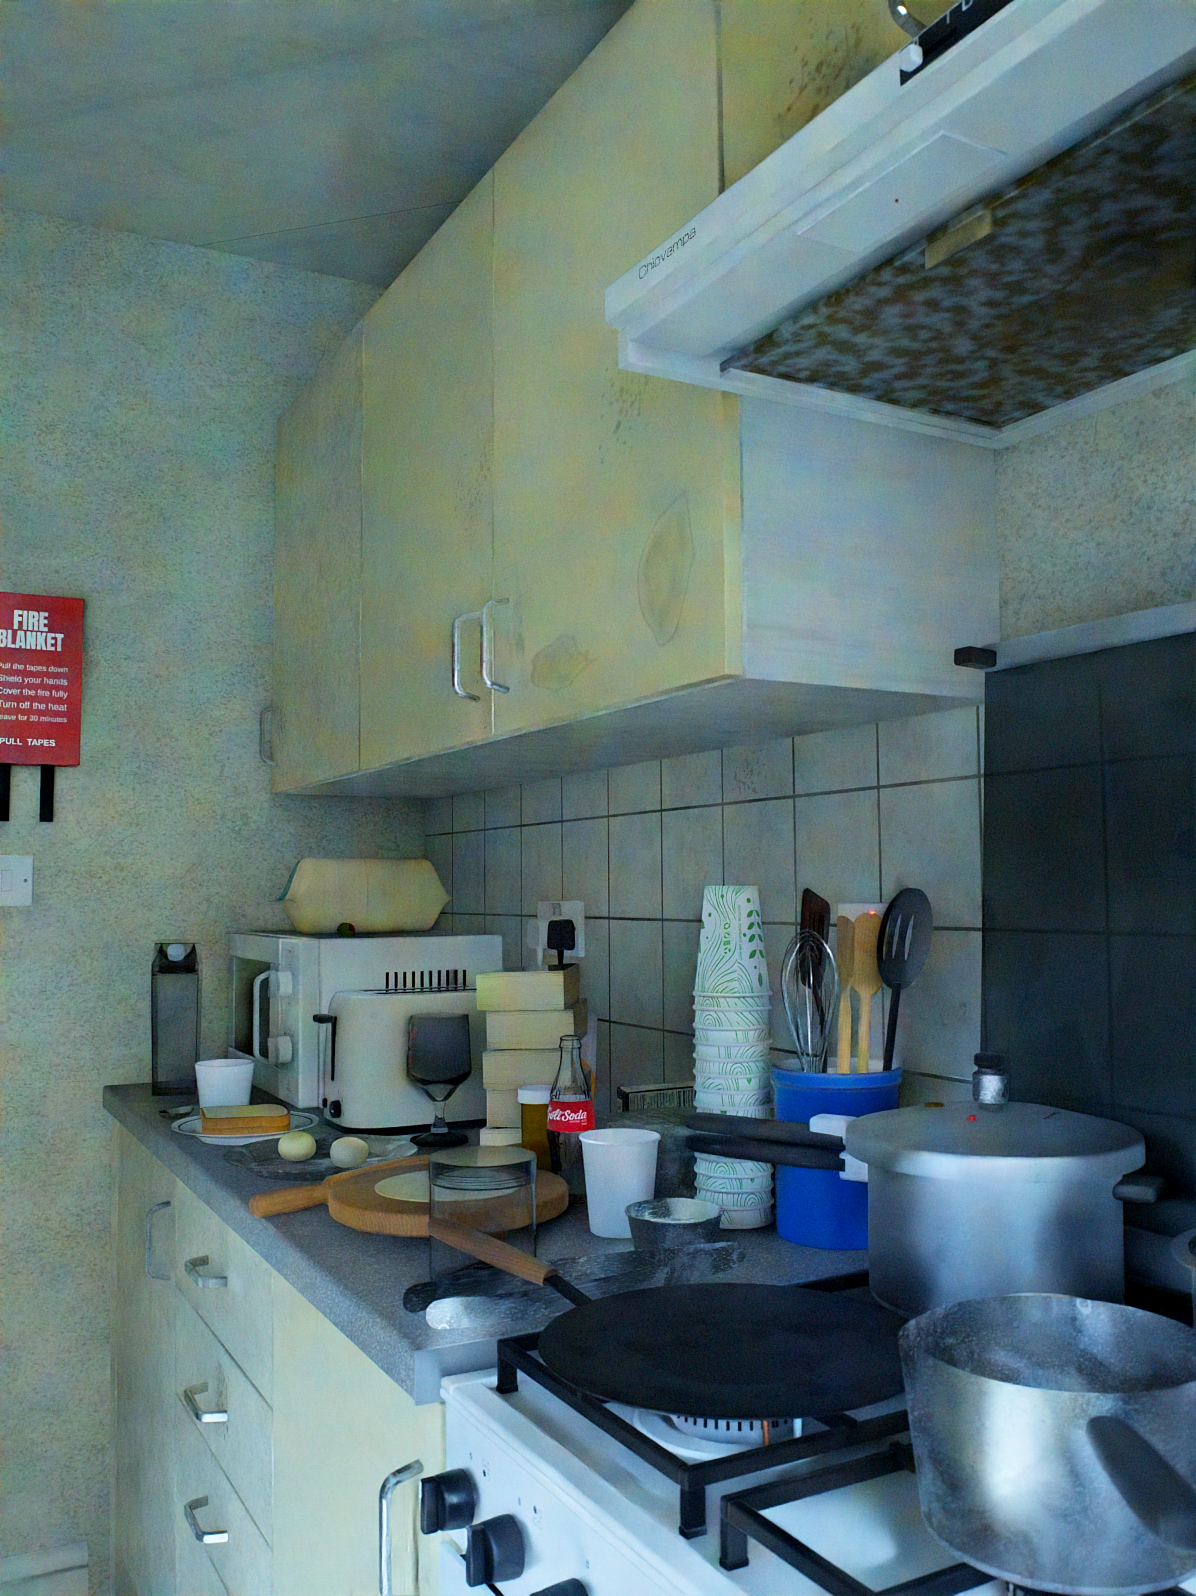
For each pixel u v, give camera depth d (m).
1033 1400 0.578
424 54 1.888
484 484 1.579
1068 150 0.773
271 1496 1.343
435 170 2.202
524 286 1.495
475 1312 1.000
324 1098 1.833
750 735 1.542
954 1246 0.924
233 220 2.359
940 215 0.886
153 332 2.405
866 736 1.446
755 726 1.457
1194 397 1.089
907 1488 0.773
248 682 2.449
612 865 1.935
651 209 1.248
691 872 1.748
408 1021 1.785
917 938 1.262
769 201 0.877
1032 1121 0.962
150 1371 1.933
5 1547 2.151
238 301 2.486
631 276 1.033
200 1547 1.625
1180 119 0.733
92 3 1.761
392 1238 1.256
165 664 2.378
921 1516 0.737
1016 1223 0.911
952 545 1.250
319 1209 1.373
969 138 0.768
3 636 2.206
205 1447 1.610
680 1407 0.770
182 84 1.950
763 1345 0.896
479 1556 0.810
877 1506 0.750
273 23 1.813
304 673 2.227
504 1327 0.997
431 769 1.944
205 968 2.377
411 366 1.814
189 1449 1.690
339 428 2.097
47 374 2.311
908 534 1.224
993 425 1.226
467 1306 0.999
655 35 1.250
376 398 1.941
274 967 2.054
